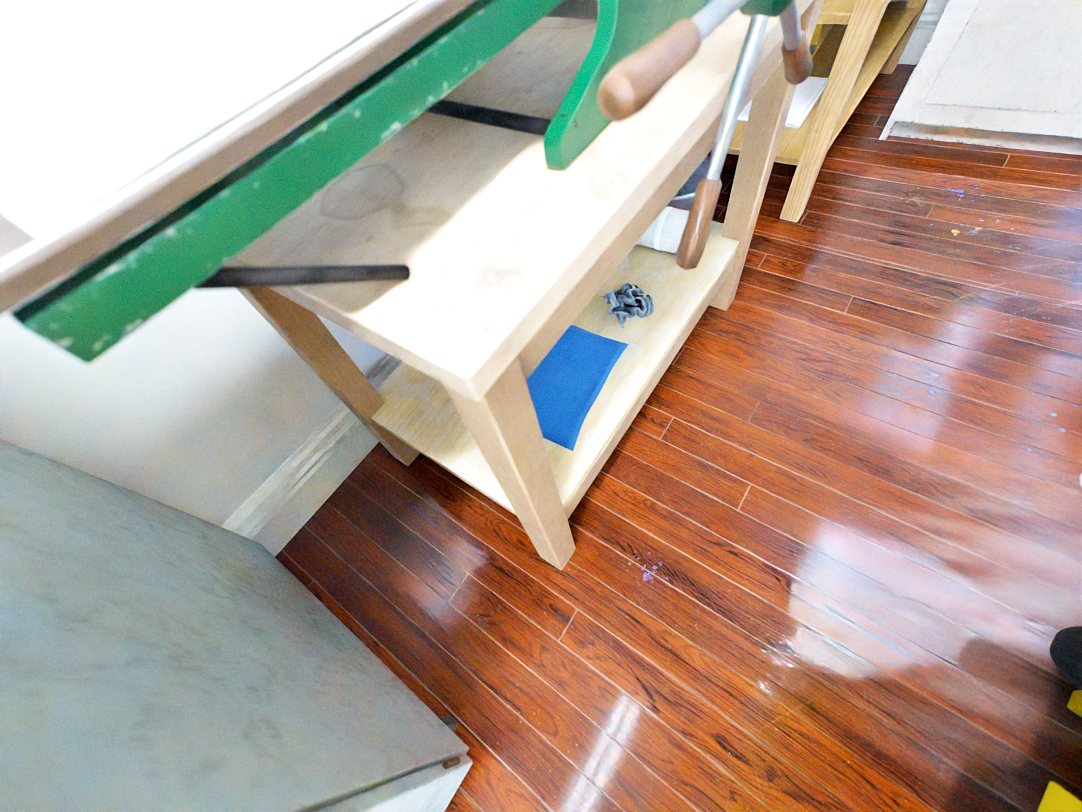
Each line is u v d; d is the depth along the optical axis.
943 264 1.178
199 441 0.815
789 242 1.307
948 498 0.885
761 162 0.879
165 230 0.252
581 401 0.874
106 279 0.240
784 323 1.161
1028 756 0.692
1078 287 1.082
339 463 1.089
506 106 0.552
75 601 0.392
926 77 1.305
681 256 0.552
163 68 0.324
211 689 0.406
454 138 0.532
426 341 0.366
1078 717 0.706
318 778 0.399
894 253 1.223
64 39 0.516
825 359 1.087
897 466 0.931
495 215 0.440
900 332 1.093
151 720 0.330
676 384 1.117
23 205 0.242
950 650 0.766
